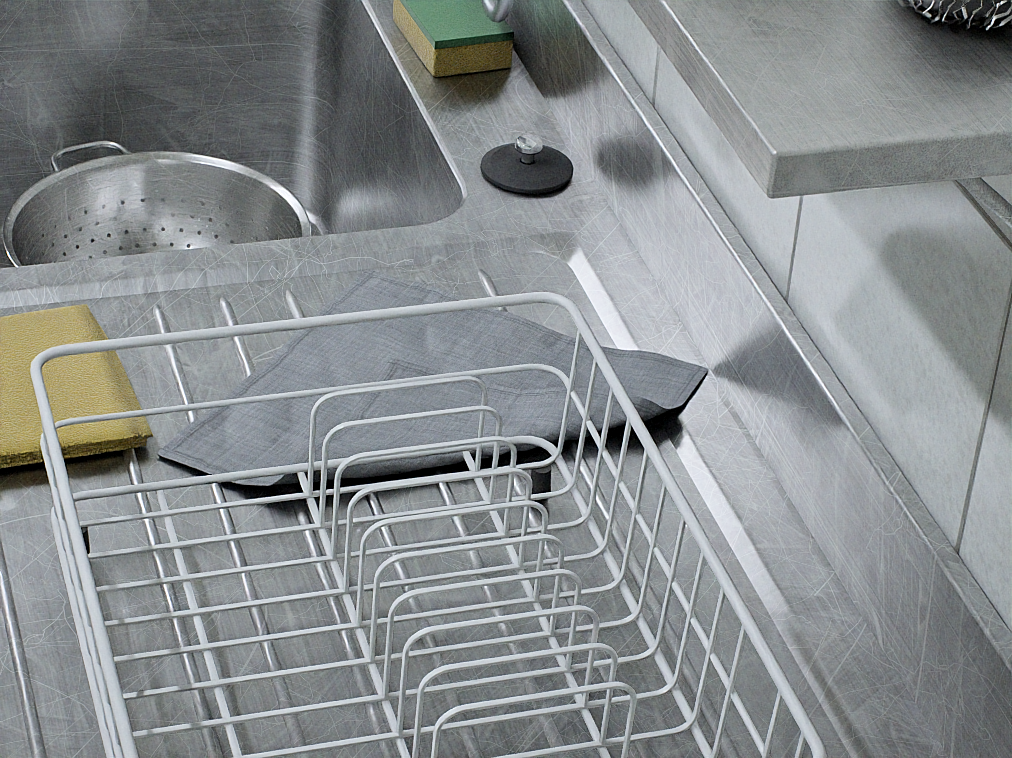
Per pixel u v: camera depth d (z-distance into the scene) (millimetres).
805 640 1446
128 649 1414
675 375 1650
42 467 1544
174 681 1395
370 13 2052
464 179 1842
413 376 1637
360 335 1676
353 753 1357
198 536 1499
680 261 1691
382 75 2027
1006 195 1267
